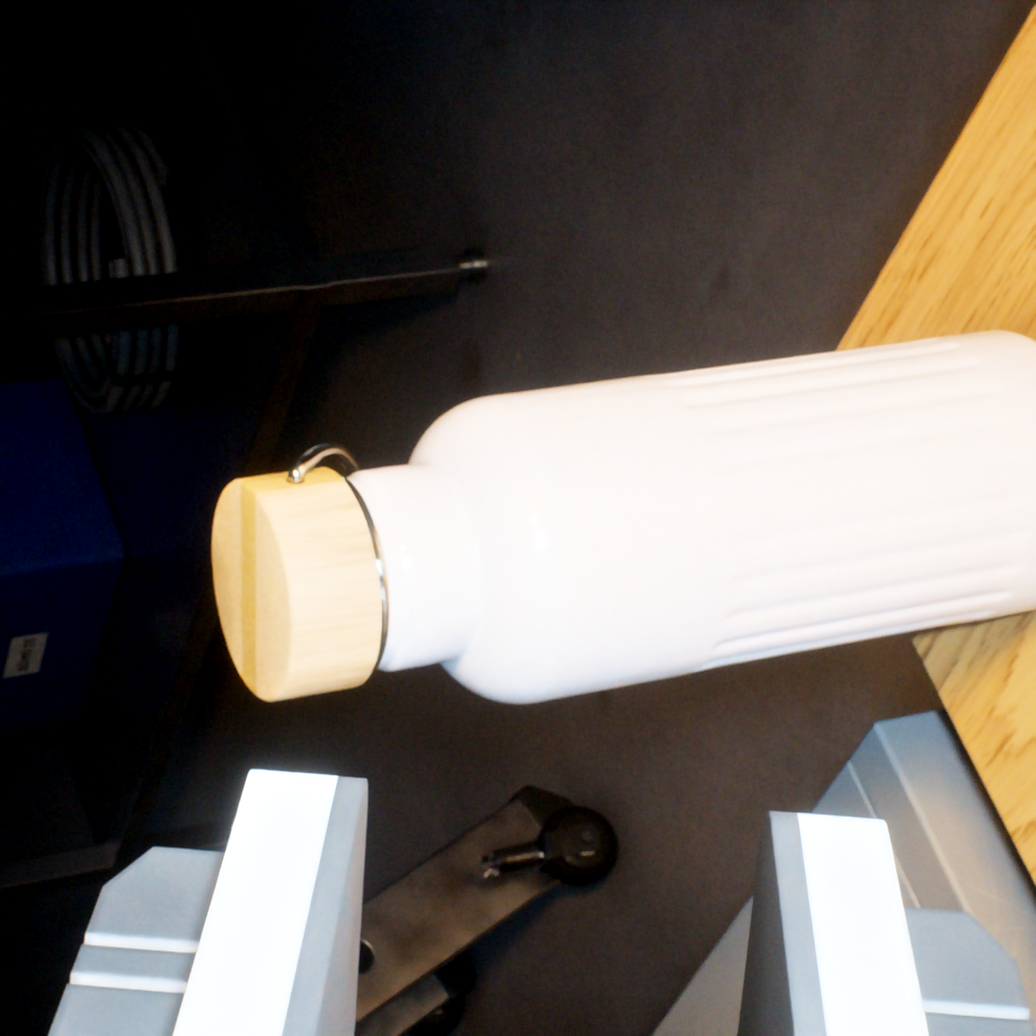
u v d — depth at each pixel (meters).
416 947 2.528
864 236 2.076
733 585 0.606
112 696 3.360
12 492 3.222
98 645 3.366
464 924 2.554
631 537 0.591
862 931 0.144
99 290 2.522
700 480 0.601
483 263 2.685
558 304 2.559
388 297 2.659
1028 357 0.652
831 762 2.229
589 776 2.641
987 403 0.638
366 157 2.921
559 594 0.586
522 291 2.624
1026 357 0.652
